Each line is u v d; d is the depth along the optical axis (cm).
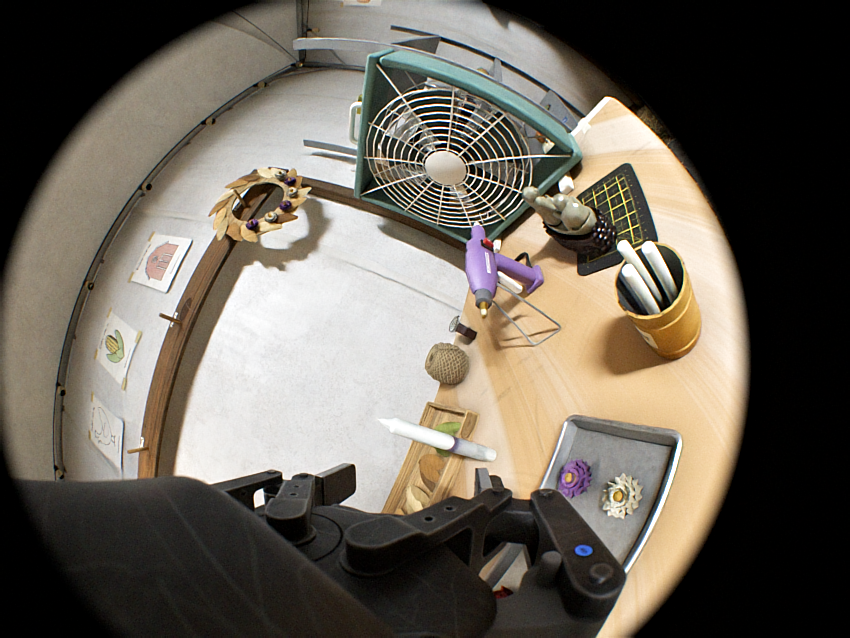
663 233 7.5
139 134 33.0
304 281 63.1
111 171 33.1
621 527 7.3
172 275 56.8
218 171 62.1
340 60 68.7
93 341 50.1
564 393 20.1
